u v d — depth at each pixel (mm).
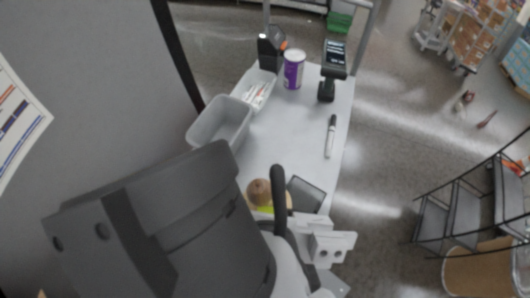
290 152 469
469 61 2067
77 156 241
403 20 3535
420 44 2857
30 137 141
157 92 439
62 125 205
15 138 113
